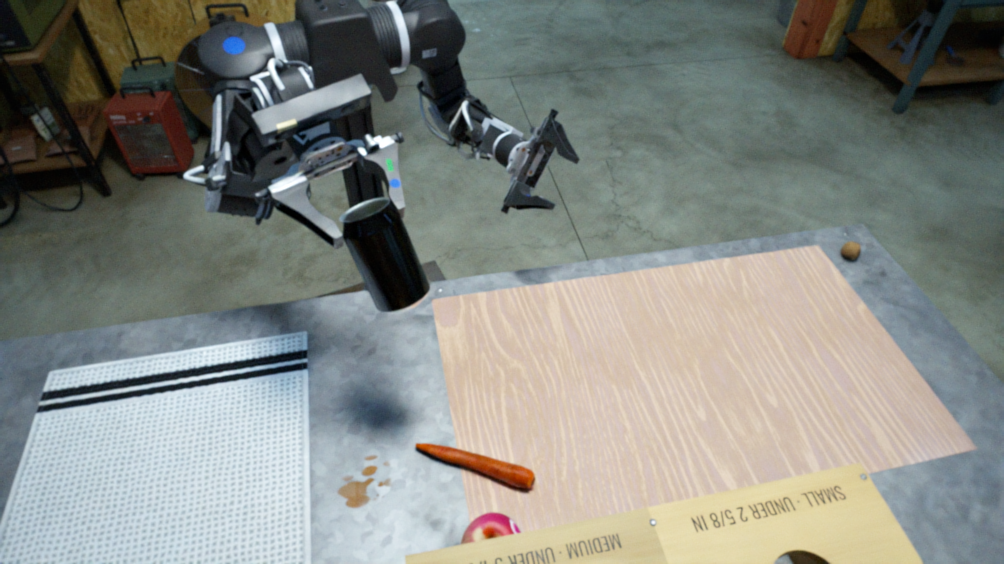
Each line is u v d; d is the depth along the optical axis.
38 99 2.811
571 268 1.096
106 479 0.809
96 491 0.797
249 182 0.805
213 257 2.332
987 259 2.388
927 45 2.866
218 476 0.816
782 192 2.654
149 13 2.652
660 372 0.945
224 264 2.308
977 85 3.346
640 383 0.930
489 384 0.926
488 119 1.041
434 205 2.558
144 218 2.481
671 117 3.049
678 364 0.955
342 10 0.923
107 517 0.774
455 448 0.833
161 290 2.213
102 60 2.651
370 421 0.880
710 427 0.880
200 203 2.549
